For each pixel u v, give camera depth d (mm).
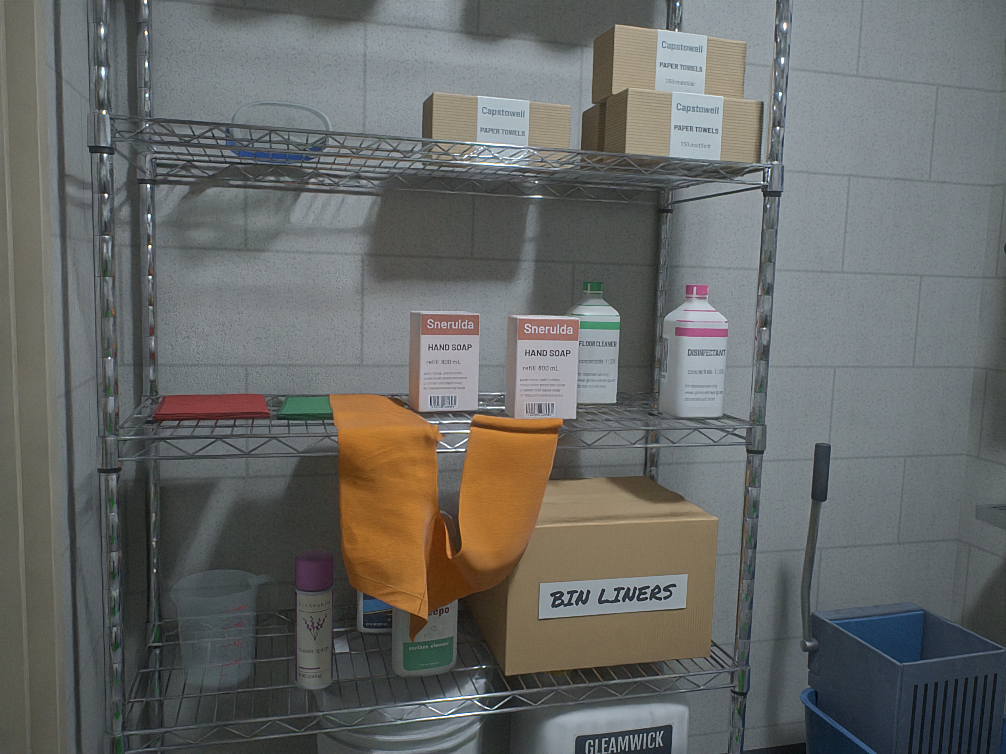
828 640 1583
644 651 1355
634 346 1666
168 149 1399
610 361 1457
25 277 935
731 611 1800
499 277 1576
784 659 1851
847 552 1862
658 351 1648
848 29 1708
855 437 1831
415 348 1335
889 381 1837
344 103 1465
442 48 1498
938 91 1782
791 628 1846
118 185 1386
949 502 1920
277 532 1523
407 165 1506
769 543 1805
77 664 1145
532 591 1293
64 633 1075
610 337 1451
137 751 1116
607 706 1403
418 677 1357
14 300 932
